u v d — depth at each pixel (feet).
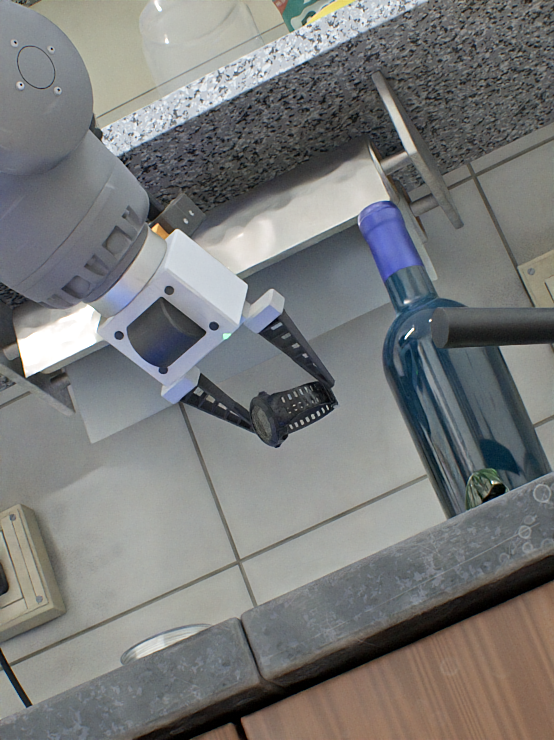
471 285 4.936
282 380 5.029
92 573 5.043
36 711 2.862
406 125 4.404
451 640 2.772
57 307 3.686
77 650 4.991
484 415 3.797
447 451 3.802
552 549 2.683
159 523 5.022
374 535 4.820
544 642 2.726
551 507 2.698
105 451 5.137
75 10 5.645
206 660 2.798
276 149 4.619
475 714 2.727
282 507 4.924
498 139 4.970
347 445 4.916
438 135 4.838
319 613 2.763
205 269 3.768
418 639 2.862
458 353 3.853
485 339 3.442
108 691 2.834
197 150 4.494
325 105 4.511
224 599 4.900
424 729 2.745
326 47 4.296
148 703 2.807
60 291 3.629
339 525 4.859
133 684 2.824
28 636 5.049
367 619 2.737
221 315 3.718
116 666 4.942
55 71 3.423
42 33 3.443
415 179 5.013
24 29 3.409
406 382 3.887
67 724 2.839
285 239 4.352
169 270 3.672
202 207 4.751
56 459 5.178
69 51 3.490
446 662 2.765
